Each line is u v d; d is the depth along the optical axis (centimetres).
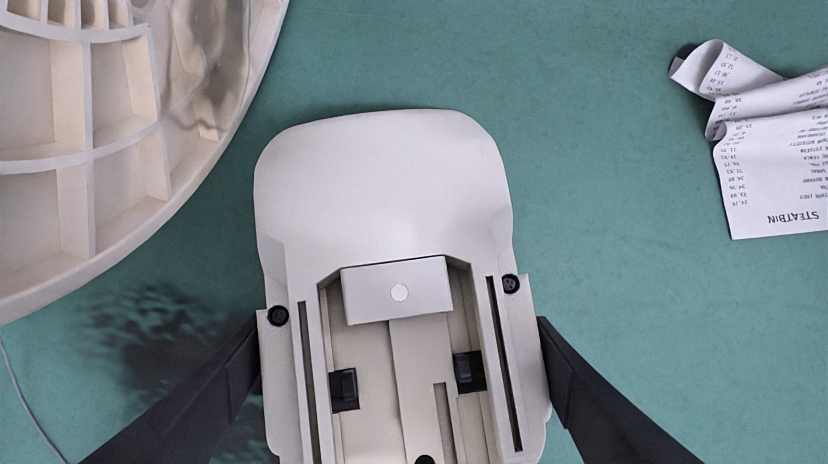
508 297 14.9
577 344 21.3
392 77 23.3
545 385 14.5
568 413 13.1
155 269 21.0
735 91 23.7
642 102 23.8
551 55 24.0
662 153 23.3
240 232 21.5
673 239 22.5
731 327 21.8
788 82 22.2
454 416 14.5
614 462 10.3
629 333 21.5
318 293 13.6
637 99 23.8
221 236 21.4
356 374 14.9
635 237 22.4
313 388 13.2
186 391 11.3
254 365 15.0
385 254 13.6
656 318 21.7
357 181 13.9
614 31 24.5
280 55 23.3
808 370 21.6
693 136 23.6
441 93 23.3
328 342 14.8
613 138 23.3
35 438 19.5
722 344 21.7
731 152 23.4
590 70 24.0
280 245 13.6
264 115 22.6
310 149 14.1
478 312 13.5
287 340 14.3
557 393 13.7
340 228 13.6
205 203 21.7
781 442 21.0
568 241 22.2
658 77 24.1
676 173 23.1
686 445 20.7
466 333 15.1
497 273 13.6
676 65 24.1
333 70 23.3
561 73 23.9
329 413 12.7
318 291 13.7
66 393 19.8
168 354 20.3
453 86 23.4
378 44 23.6
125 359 20.2
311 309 13.2
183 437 10.3
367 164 14.1
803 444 21.0
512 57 23.9
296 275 13.3
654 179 23.0
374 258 13.5
